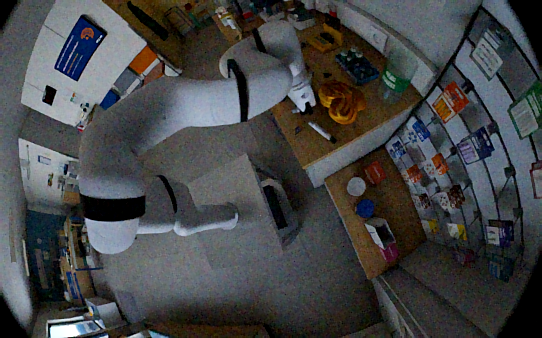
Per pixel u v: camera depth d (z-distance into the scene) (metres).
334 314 0.938
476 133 0.150
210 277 1.386
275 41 0.218
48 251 1.963
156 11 2.154
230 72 0.244
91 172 0.103
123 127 0.150
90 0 0.559
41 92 0.847
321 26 0.583
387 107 0.418
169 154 1.970
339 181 0.878
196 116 0.198
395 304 0.379
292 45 0.232
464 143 0.200
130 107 0.152
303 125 0.501
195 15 2.700
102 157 0.114
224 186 0.758
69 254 1.617
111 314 1.507
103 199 0.114
